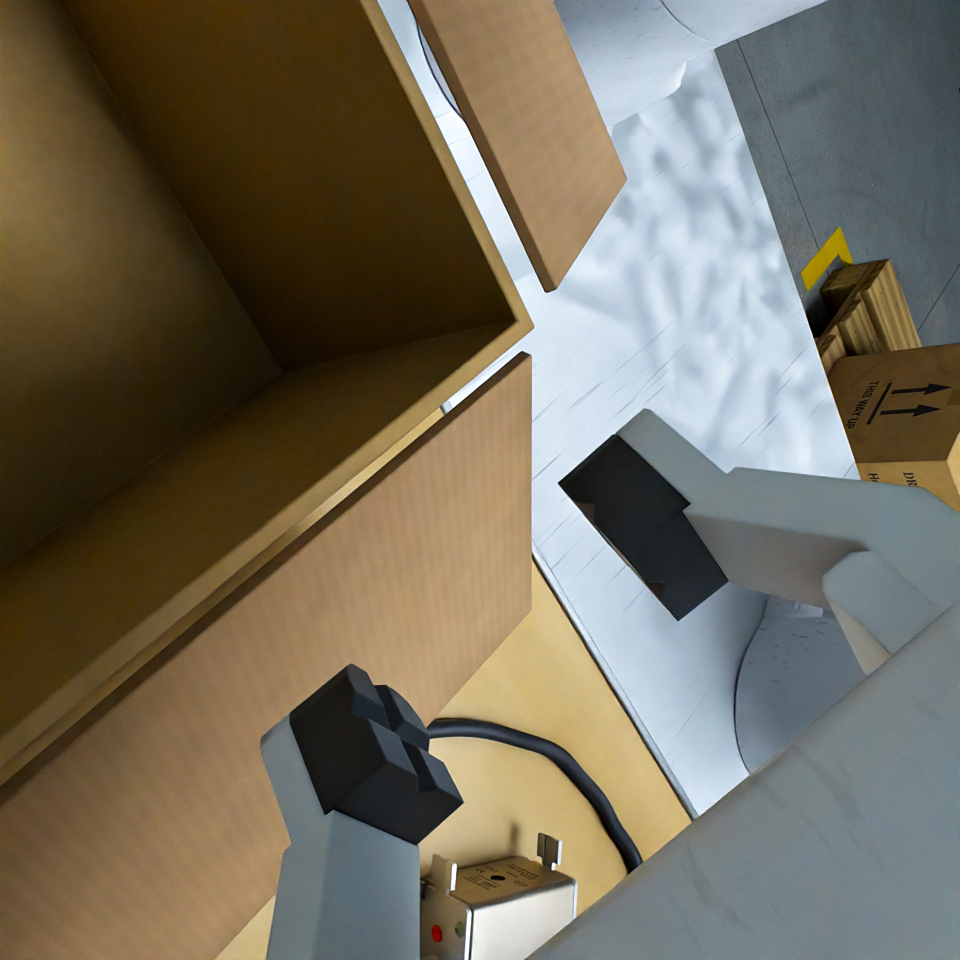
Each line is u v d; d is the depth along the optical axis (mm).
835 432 794
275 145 209
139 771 146
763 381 723
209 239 253
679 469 102
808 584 100
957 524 81
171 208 251
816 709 654
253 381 266
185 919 177
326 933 94
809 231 2176
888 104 2461
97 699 241
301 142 202
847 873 64
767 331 728
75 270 234
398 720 116
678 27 435
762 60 2059
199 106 219
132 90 233
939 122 2676
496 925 291
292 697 173
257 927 269
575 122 231
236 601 148
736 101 1988
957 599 78
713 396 680
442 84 513
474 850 323
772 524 91
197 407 255
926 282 2587
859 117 2350
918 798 64
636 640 621
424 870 309
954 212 2727
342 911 97
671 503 100
